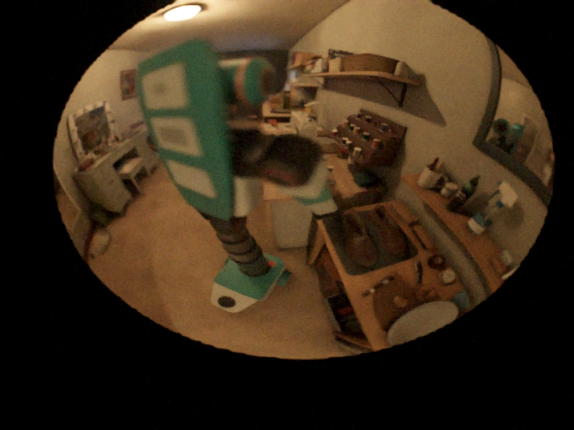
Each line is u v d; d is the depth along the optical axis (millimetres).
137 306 319
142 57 1438
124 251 833
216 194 341
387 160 830
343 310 694
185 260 978
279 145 295
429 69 481
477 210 385
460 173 468
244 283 751
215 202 364
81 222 672
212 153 266
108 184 1037
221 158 271
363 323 256
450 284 330
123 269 649
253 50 3297
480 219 315
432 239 565
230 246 549
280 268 884
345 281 421
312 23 1423
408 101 665
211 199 362
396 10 397
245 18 1147
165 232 1185
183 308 554
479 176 353
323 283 947
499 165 312
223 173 294
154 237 1099
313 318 659
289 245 1209
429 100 548
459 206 408
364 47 834
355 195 914
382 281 409
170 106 221
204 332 375
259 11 971
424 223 629
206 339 287
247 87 268
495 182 327
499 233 272
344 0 661
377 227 615
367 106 1002
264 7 870
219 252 1121
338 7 846
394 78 532
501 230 268
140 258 844
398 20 450
